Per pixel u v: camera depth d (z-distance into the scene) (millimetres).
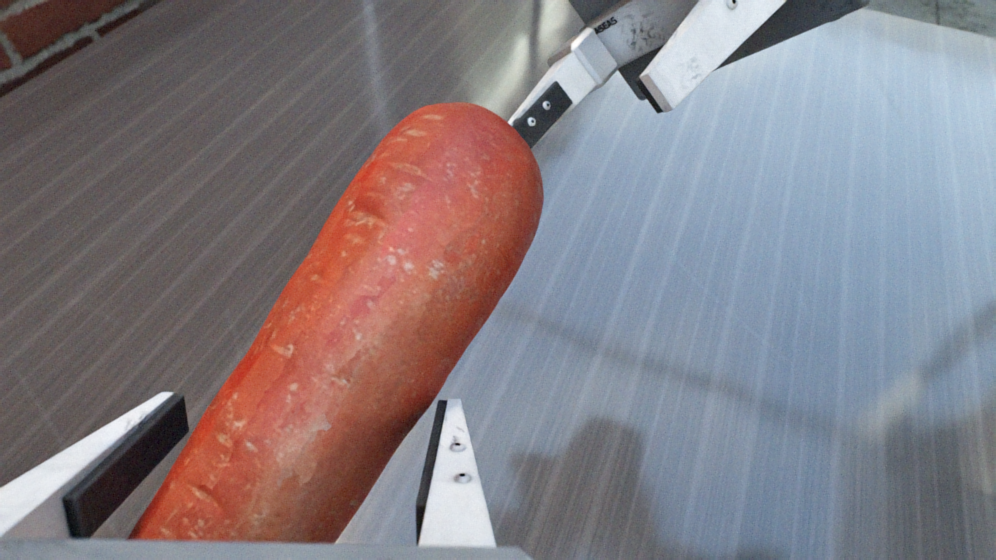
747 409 443
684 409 441
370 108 645
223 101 639
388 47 721
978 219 586
